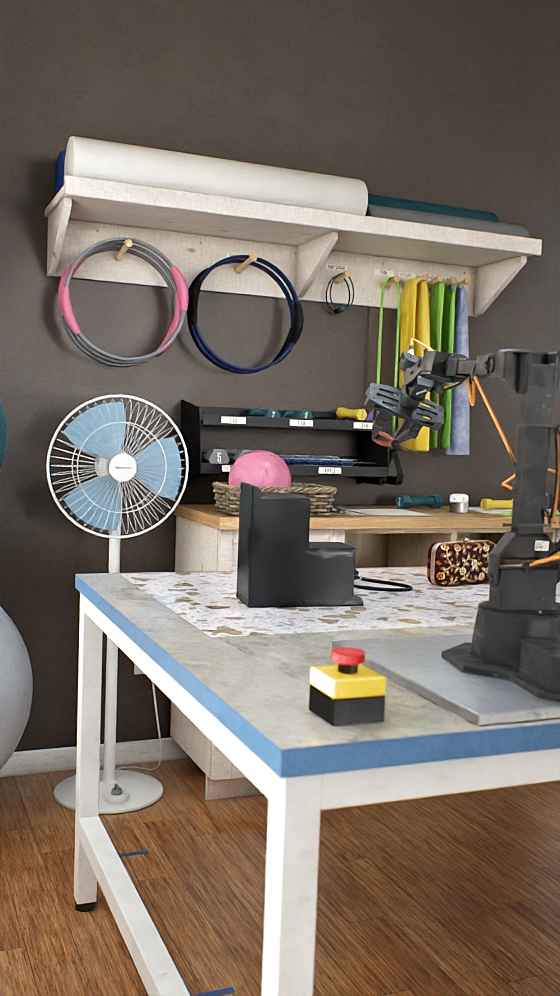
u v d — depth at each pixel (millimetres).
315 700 1140
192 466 3015
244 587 1847
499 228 3166
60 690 3058
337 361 3337
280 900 1039
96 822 2138
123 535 2807
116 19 2955
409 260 3391
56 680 3051
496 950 2080
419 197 3407
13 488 2951
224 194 2798
